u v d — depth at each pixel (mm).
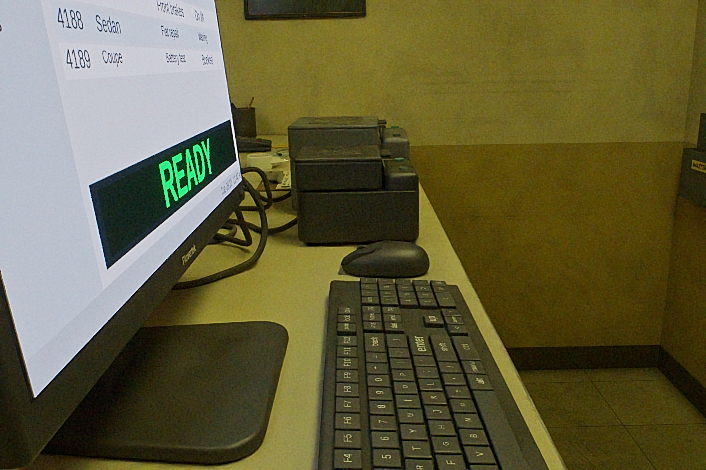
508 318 2458
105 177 339
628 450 1982
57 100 293
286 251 867
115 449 411
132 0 408
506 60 2203
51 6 295
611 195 2327
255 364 516
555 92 2231
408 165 910
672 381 2376
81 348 292
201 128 552
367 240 880
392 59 2205
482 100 2240
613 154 2287
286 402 482
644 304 2440
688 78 2215
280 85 2231
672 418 2151
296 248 880
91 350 304
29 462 243
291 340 590
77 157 308
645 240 2372
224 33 2185
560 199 2333
